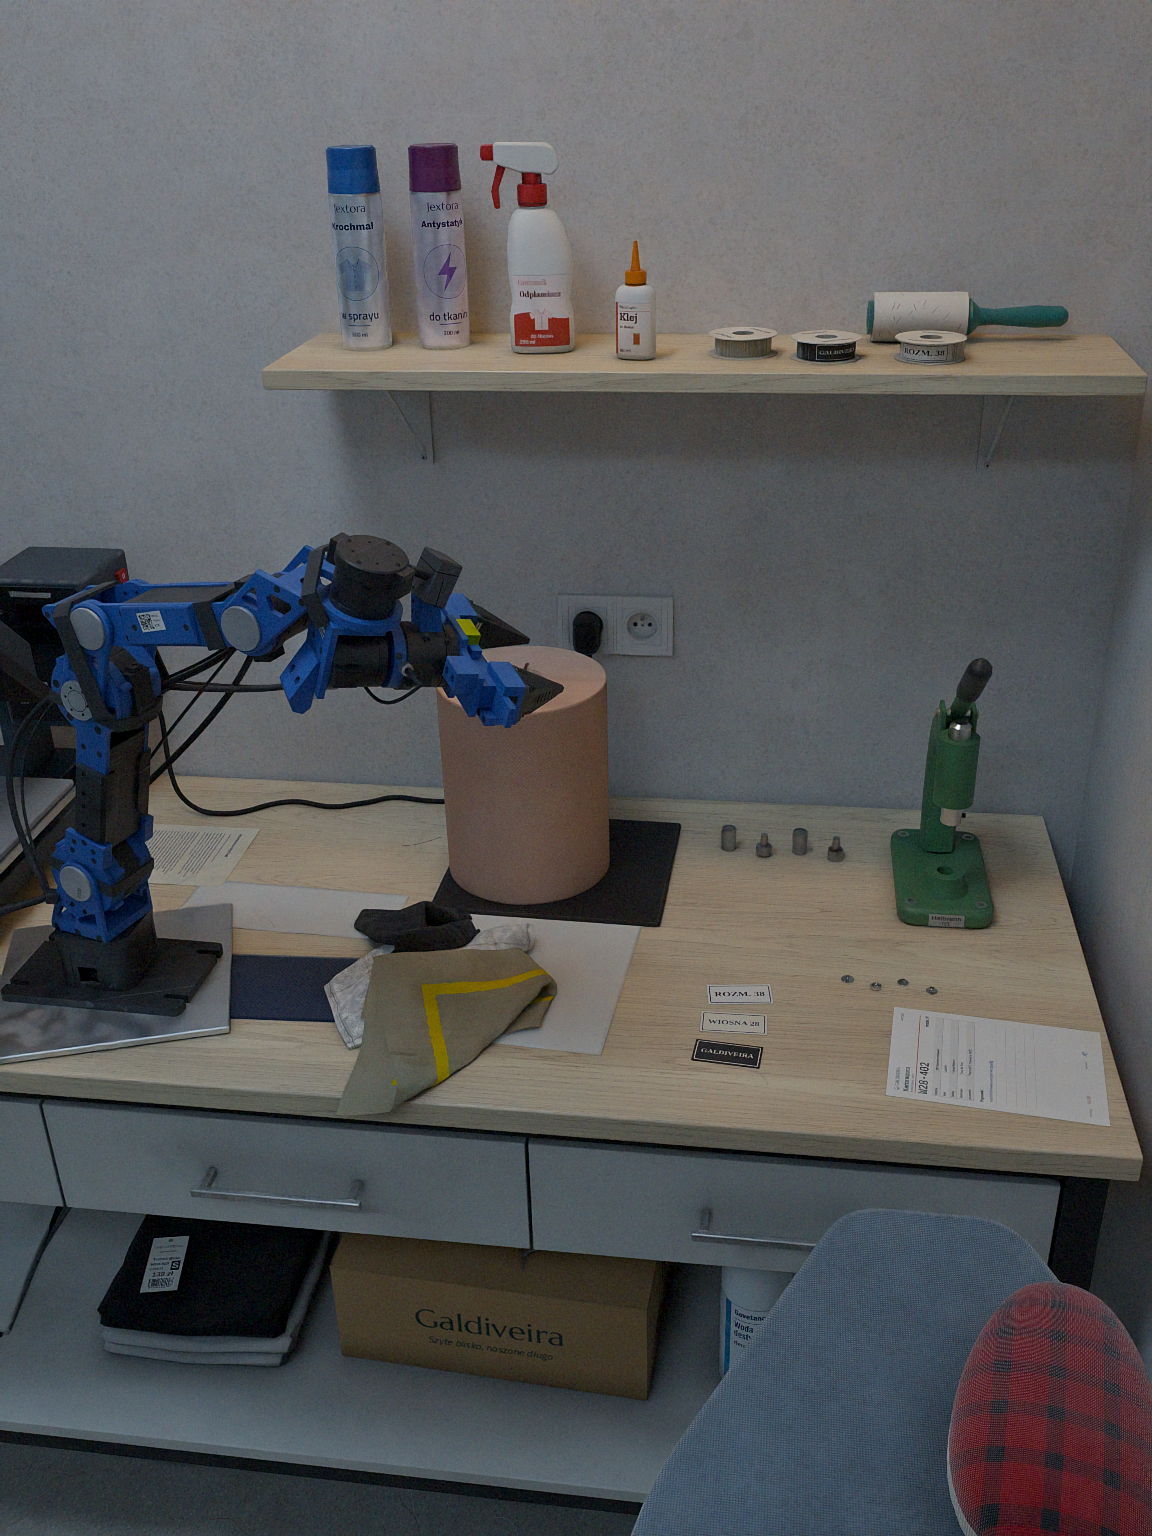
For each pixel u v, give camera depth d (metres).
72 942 1.551
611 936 1.680
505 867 1.716
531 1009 1.543
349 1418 1.783
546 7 1.572
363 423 1.813
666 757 1.966
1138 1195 1.541
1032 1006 1.543
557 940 1.675
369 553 1.210
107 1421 1.787
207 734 2.053
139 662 1.411
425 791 2.015
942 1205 1.421
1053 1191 1.394
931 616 1.822
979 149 1.575
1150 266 1.603
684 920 1.708
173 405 1.838
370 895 1.773
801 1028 1.518
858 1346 1.053
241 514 1.892
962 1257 1.127
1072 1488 0.864
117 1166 1.558
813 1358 1.044
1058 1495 0.862
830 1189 1.432
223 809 1.982
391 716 1.998
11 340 1.829
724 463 1.771
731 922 1.702
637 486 1.800
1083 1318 0.985
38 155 1.720
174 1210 1.577
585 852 1.738
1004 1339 0.972
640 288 1.535
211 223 1.727
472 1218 1.519
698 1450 0.979
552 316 1.592
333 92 1.642
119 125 1.691
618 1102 1.420
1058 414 1.689
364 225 1.592
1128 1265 1.569
